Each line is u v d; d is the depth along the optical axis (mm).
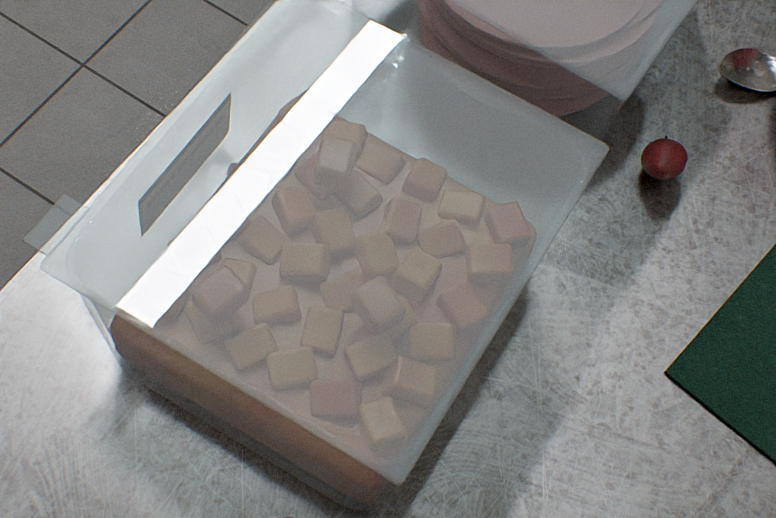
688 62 678
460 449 557
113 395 553
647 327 596
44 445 539
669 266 614
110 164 1641
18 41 1722
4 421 542
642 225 624
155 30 1754
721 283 612
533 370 579
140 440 544
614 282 607
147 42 1743
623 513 550
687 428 573
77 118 1670
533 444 562
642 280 609
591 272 608
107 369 559
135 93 1699
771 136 659
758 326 599
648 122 656
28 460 535
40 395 550
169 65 1728
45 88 1689
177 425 549
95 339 565
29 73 1698
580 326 593
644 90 666
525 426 565
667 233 623
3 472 531
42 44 1723
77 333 566
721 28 692
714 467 565
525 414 568
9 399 547
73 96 1687
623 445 566
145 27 1755
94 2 1768
